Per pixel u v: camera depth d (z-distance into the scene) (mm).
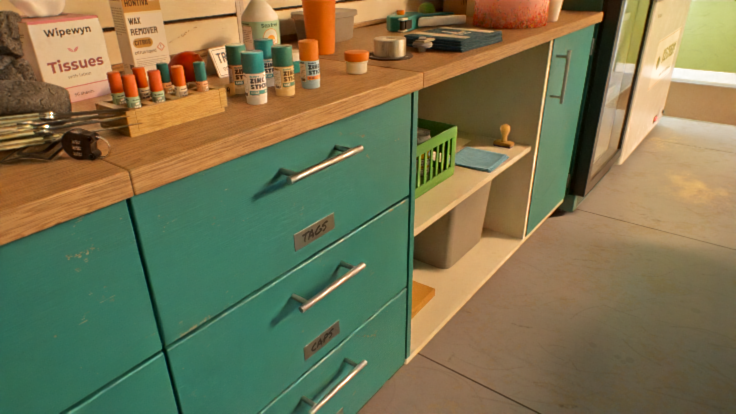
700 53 4427
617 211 2301
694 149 2983
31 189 520
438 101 1884
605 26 1893
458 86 1813
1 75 607
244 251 760
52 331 561
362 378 1161
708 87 4253
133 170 567
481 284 1647
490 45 1257
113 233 587
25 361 547
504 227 1907
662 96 3181
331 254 938
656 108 3119
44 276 539
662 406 1325
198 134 671
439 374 1433
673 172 2687
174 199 640
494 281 1830
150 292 655
